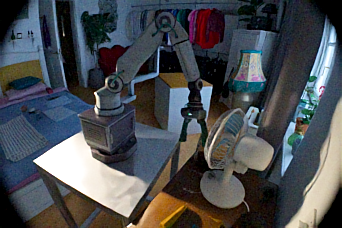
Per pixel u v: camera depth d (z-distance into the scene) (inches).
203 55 163.73
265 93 96.81
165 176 67.90
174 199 23.23
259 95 103.39
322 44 67.73
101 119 25.13
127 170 27.05
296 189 19.64
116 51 172.82
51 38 100.41
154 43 21.43
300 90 21.75
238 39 113.72
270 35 91.53
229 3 121.35
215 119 117.31
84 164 27.34
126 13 172.97
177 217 20.08
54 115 62.35
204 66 149.13
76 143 32.20
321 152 16.20
